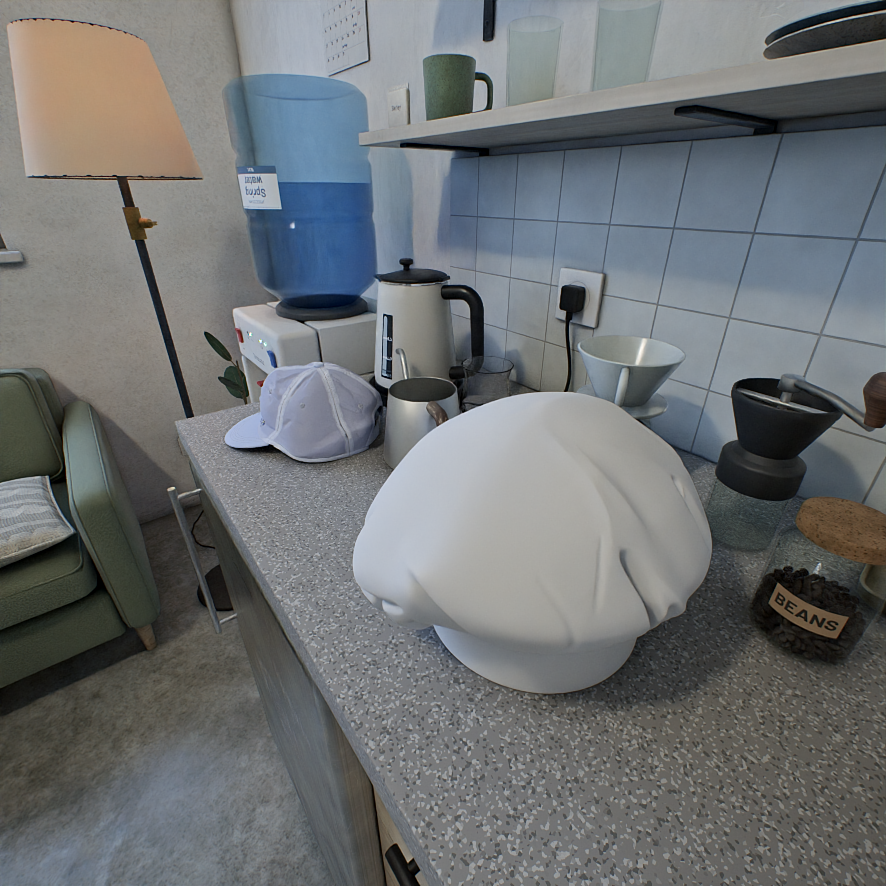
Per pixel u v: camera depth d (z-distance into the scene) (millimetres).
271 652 625
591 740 331
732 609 435
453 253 987
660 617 293
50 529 1144
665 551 299
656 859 272
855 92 364
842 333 513
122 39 917
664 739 332
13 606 1091
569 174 720
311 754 597
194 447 709
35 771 1132
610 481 298
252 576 558
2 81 1295
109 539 1174
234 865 975
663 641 404
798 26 348
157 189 1588
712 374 636
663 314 666
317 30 1166
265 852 994
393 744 329
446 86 694
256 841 1011
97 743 1190
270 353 923
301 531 534
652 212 638
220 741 1194
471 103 723
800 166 501
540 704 354
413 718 345
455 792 302
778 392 489
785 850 276
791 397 482
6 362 1521
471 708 351
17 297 1478
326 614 429
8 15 1258
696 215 595
